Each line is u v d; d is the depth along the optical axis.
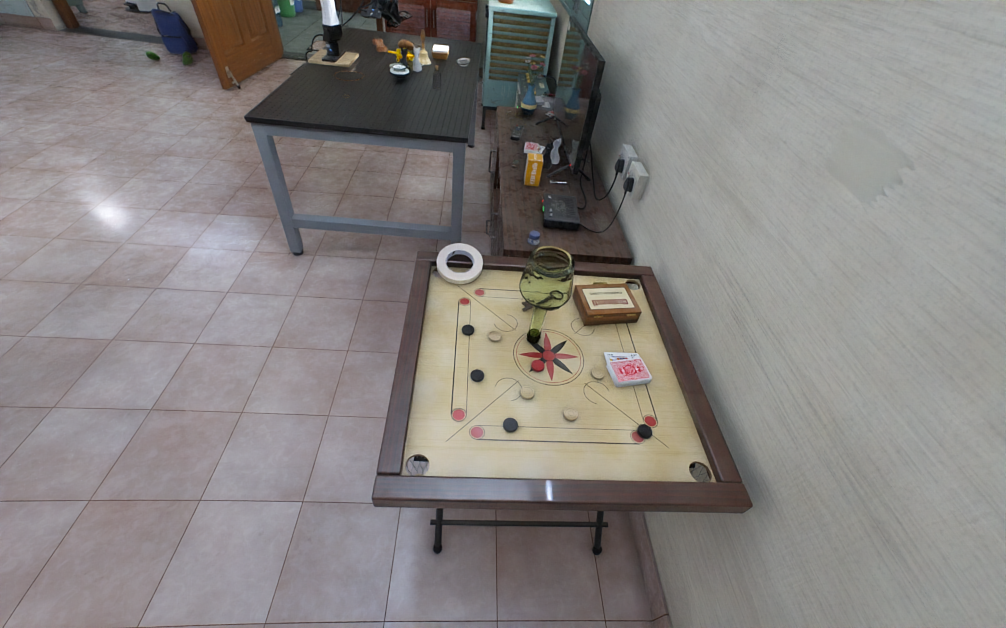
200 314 1.811
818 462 0.686
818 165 0.718
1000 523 0.463
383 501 0.728
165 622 1.090
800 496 0.717
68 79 3.368
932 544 0.525
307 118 1.680
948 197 0.526
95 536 1.209
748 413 0.856
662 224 1.286
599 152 1.962
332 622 1.116
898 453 0.566
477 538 1.291
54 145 2.659
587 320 1.076
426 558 1.240
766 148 0.847
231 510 1.283
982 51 0.504
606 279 1.232
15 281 1.848
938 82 0.547
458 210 1.940
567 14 2.841
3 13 4.013
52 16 4.064
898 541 0.563
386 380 1.665
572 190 1.771
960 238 0.511
